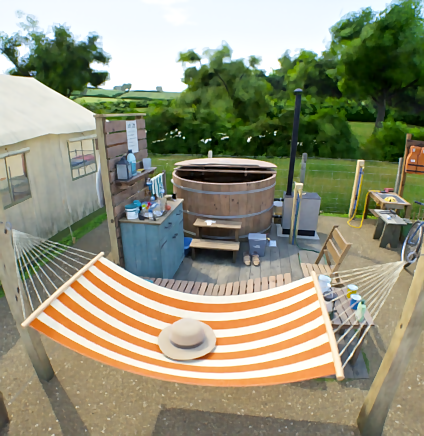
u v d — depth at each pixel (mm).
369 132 26268
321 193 6462
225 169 4822
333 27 19047
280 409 1857
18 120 3634
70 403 1834
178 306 1844
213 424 1761
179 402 1926
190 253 4026
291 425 1725
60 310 1482
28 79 5293
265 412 1841
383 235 4156
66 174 4460
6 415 1699
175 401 1933
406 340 1316
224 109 12268
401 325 1347
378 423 1554
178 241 3426
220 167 4900
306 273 2691
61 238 4443
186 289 2655
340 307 2188
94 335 1481
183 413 1841
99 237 4556
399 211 5225
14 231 1565
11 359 2152
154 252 2851
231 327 1685
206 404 1914
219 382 1259
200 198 4087
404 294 3062
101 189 2765
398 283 3284
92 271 1822
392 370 1396
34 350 1869
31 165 3680
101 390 1981
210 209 4089
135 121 3006
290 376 1162
